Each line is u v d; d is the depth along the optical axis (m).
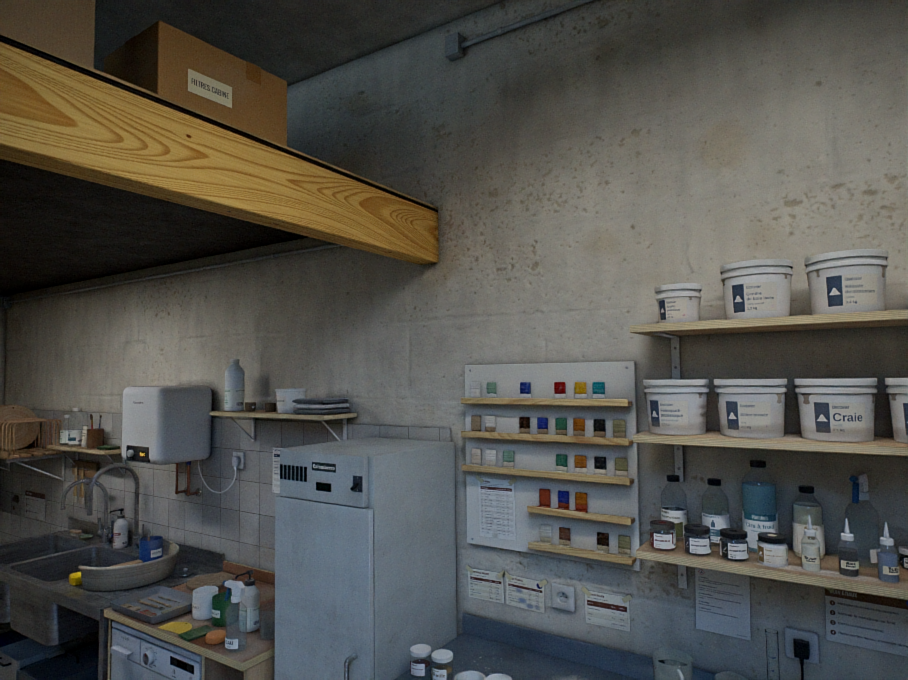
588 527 1.982
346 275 2.642
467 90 2.333
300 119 2.841
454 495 2.277
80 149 1.264
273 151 1.697
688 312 1.692
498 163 2.244
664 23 1.929
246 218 1.691
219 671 2.204
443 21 2.384
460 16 2.352
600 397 1.966
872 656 1.571
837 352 1.639
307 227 1.799
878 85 1.613
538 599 2.085
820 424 1.484
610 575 1.952
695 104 1.868
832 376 1.642
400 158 2.503
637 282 1.942
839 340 1.637
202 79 1.610
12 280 3.871
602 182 2.023
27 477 4.215
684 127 1.883
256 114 1.746
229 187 1.570
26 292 4.358
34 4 1.258
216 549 3.045
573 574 2.021
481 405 2.223
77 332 3.927
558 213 2.105
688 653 1.815
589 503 1.984
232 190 1.577
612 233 1.994
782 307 1.563
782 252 1.721
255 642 2.168
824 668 1.627
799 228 1.700
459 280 2.317
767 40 1.763
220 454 3.057
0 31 1.150
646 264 1.928
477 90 2.308
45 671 3.114
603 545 1.941
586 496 1.980
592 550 1.967
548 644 2.043
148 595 2.627
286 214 1.728
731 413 1.596
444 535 2.211
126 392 3.012
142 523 3.416
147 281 3.500
